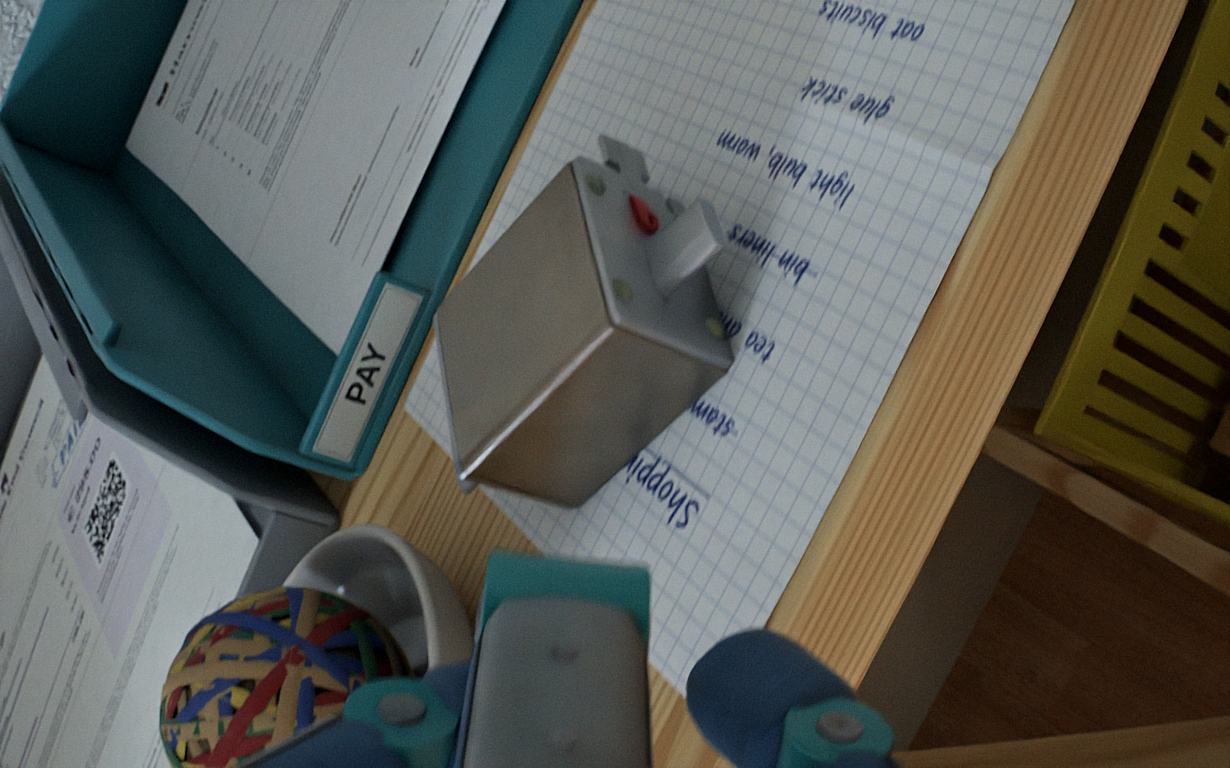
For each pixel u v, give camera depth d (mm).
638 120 331
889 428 246
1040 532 1088
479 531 333
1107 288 836
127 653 468
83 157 650
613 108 340
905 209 256
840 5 286
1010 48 246
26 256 489
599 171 291
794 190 281
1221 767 459
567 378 272
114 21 636
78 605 521
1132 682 984
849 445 250
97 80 641
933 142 254
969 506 1061
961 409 252
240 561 413
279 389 427
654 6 339
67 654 518
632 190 295
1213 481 948
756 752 179
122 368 370
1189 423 1010
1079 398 850
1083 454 814
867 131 269
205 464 372
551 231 287
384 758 162
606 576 135
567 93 358
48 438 609
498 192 372
